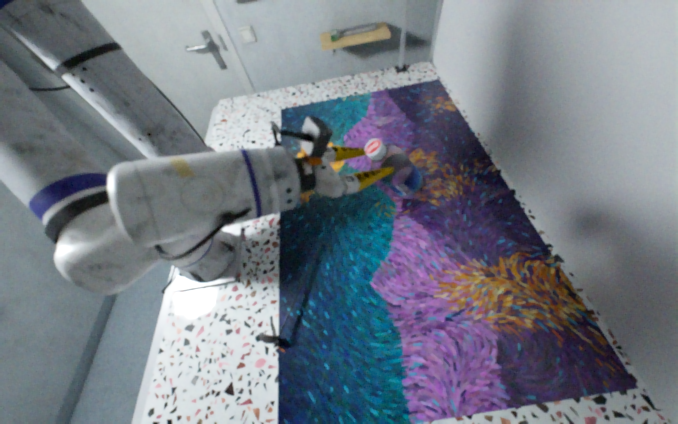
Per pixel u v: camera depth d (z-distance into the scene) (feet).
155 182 0.825
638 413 1.831
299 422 2.024
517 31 2.538
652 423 1.795
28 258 4.342
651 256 1.726
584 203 2.148
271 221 3.129
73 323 4.832
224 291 2.703
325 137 1.047
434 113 3.871
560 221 2.429
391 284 2.536
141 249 1.130
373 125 3.883
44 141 1.109
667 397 1.782
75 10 1.497
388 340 2.268
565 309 2.240
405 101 4.114
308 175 1.149
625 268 1.910
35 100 1.214
